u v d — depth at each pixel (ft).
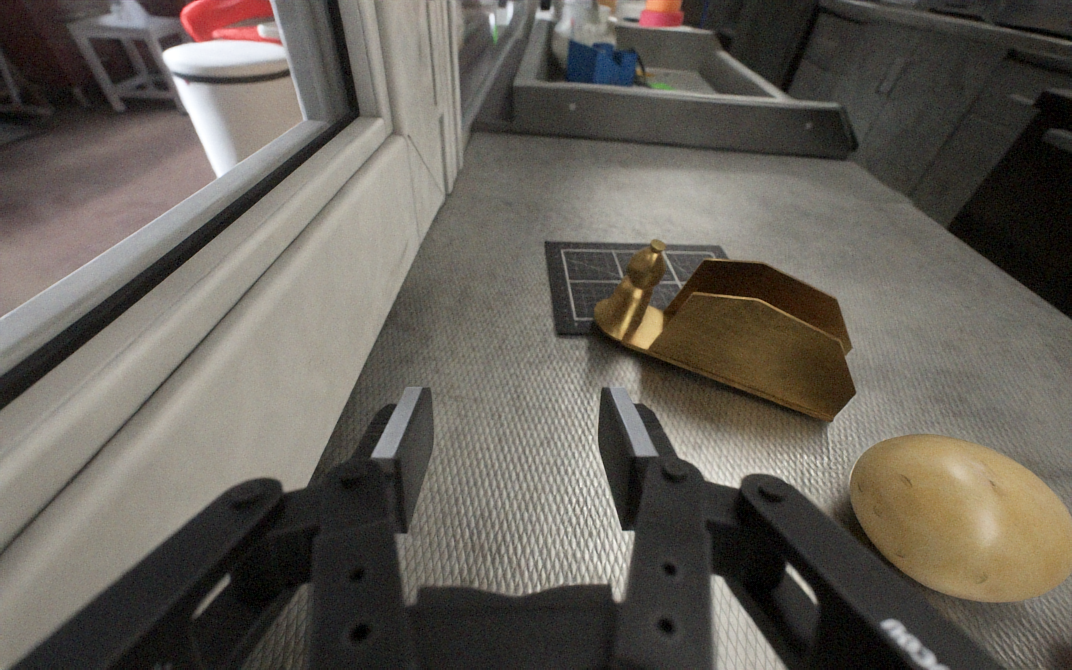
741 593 0.295
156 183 7.056
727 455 0.865
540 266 1.330
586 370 1.019
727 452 0.870
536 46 2.861
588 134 2.237
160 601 0.212
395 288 0.941
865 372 1.060
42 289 4.965
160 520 0.374
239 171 0.690
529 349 1.061
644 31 3.905
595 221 1.563
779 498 0.281
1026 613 0.684
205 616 0.271
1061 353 1.153
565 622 0.207
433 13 1.023
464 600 0.221
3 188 6.638
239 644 0.255
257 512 0.266
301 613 0.630
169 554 0.237
